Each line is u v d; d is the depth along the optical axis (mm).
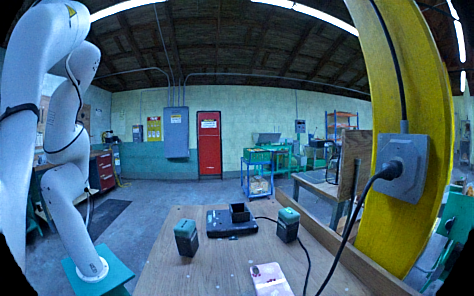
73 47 103
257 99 4037
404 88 151
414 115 137
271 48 3033
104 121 3118
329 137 4344
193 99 3780
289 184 3350
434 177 89
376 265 153
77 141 238
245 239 429
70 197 199
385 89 197
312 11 1731
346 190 558
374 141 237
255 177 2864
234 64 3519
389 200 183
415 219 110
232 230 448
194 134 3820
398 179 142
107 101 3200
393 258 124
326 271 243
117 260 287
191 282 246
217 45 2635
